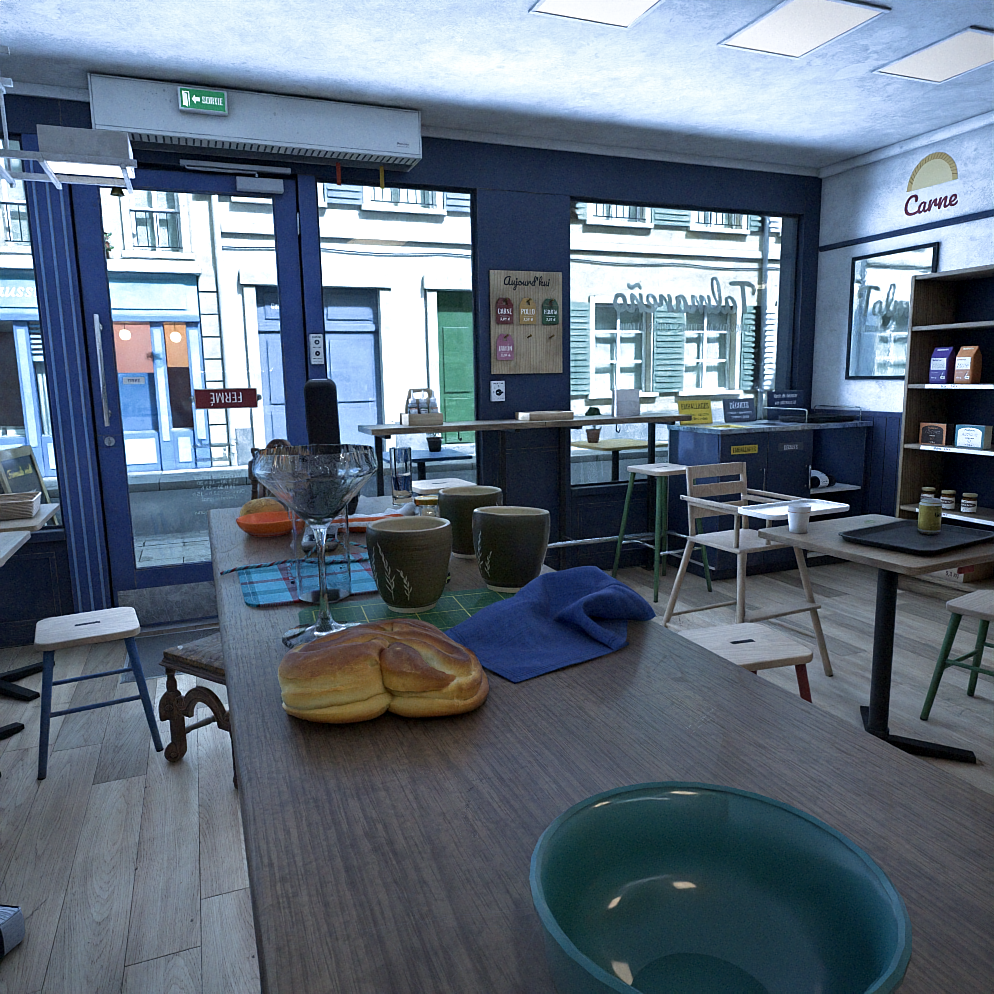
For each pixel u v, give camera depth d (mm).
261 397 4035
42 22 2848
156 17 2826
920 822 402
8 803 2339
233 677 616
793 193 5094
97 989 1615
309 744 500
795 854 308
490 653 651
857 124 4216
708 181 4834
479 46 3127
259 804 431
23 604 3739
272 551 1065
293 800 434
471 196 4318
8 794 2391
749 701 553
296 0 2719
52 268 3567
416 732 514
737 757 473
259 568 958
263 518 1228
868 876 274
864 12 2880
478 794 437
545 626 702
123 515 3850
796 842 307
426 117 3970
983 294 4167
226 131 3519
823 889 296
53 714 2495
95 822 2229
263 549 1079
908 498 4398
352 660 524
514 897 350
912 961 308
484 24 2932
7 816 2269
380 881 363
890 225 4695
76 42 3021
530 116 3985
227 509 1419
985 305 4162
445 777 456
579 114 3969
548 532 830
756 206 4998
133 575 3908
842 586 4504
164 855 2067
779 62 3347
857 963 273
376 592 849
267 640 702
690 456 4753
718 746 487
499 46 3130
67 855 2076
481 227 4317
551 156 4416
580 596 738
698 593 4418
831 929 290
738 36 3066
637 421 4470
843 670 3248
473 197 4323
